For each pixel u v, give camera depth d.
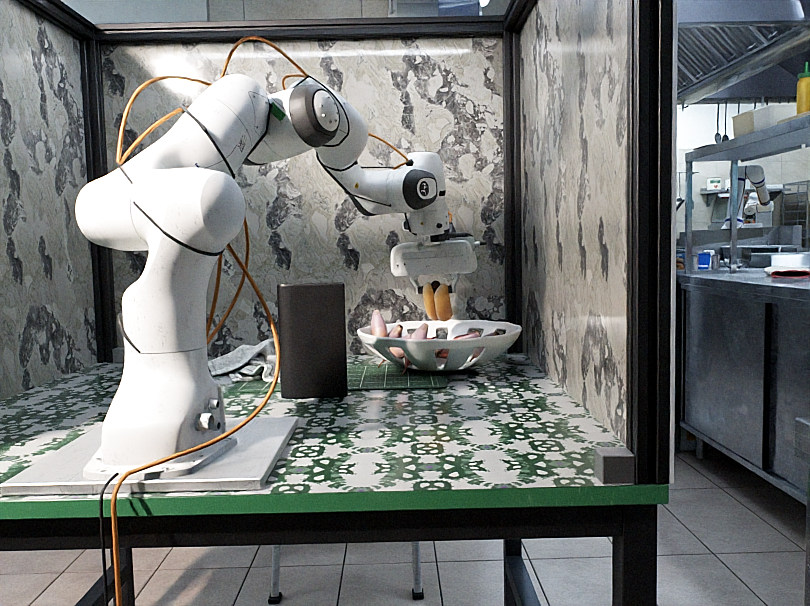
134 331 0.967
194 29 1.834
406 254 1.673
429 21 1.827
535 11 1.618
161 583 2.291
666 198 0.836
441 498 0.864
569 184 1.334
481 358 1.559
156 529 0.875
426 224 1.613
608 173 1.084
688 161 3.336
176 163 1.038
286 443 1.068
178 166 1.041
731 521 2.685
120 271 1.914
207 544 0.877
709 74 5.000
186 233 0.933
